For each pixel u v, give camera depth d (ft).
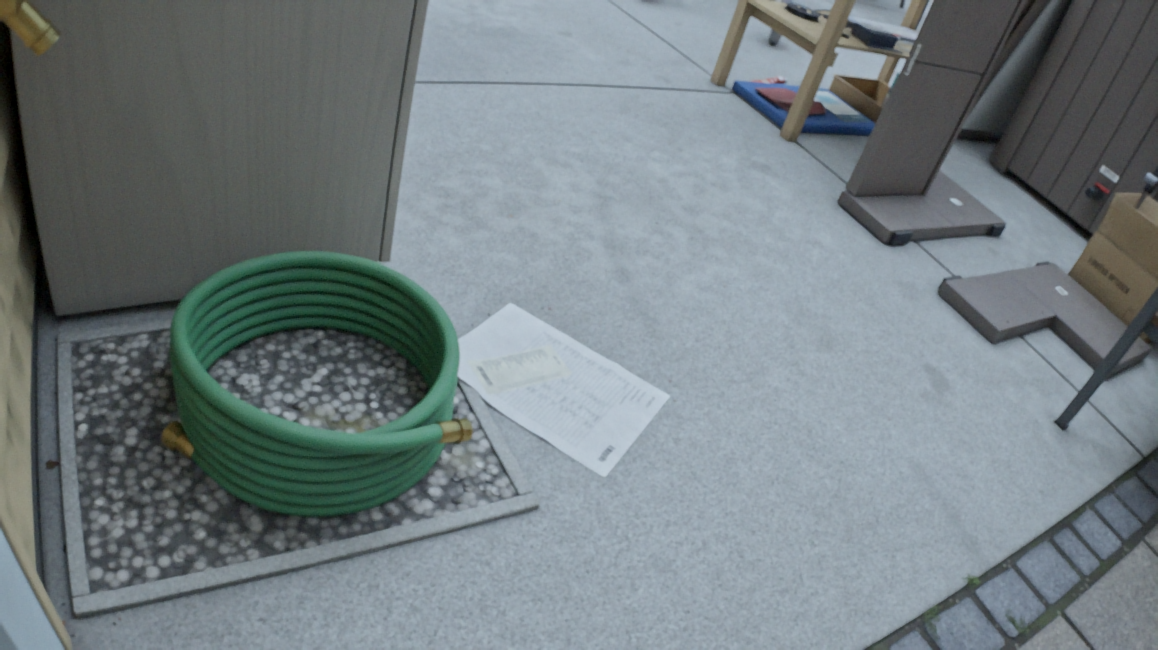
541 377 3.696
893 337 4.850
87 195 2.772
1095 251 6.134
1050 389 4.933
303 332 3.463
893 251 5.834
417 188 4.698
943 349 4.917
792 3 7.126
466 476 3.106
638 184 5.493
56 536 2.361
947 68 5.549
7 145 2.490
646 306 4.373
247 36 2.718
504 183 5.012
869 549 3.386
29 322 2.710
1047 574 3.537
